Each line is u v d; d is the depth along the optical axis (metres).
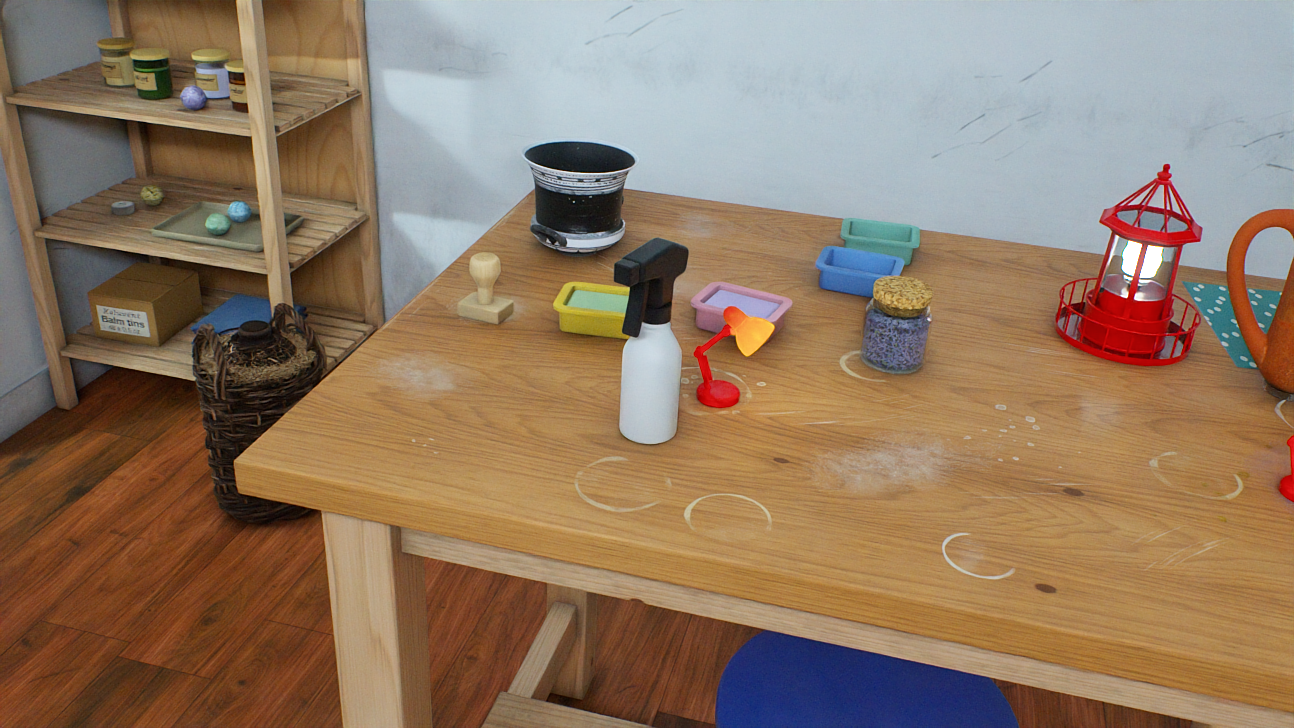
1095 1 2.198
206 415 2.312
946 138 2.385
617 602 2.231
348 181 2.773
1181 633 0.856
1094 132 2.304
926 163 2.418
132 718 1.906
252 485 1.001
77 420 2.712
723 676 1.179
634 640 2.137
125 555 2.280
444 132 2.673
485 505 0.955
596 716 1.647
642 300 0.978
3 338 2.581
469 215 2.754
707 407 1.118
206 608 2.154
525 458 1.021
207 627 2.109
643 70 2.486
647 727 1.634
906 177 2.442
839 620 0.991
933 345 1.266
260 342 2.272
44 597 2.158
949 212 2.452
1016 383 1.196
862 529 0.952
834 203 2.508
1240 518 0.996
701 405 1.121
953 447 1.076
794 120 2.450
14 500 2.421
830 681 1.175
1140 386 1.205
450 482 0.982
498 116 2.620
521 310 1.290
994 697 1.168
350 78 2.618
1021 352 1.262
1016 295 1.400
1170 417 1.149
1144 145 2.291
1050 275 1.462
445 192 2.743
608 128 2.565
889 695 1.161
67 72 2.590
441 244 2.809
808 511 0.971
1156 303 1.256
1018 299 1.390
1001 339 1.288
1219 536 0.970
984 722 1.135
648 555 0.923
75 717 1.901
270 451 1.010
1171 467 1.064
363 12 2.569
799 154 2.480
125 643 2.061
